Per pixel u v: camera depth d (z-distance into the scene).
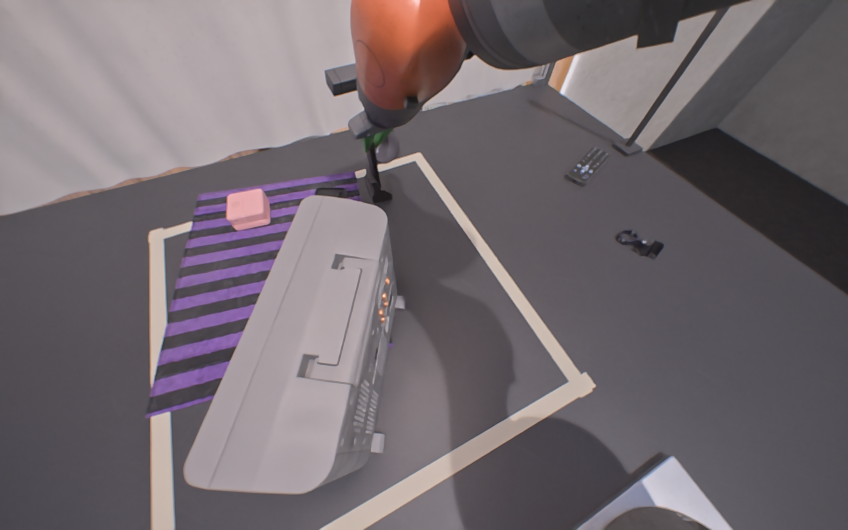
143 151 0.703
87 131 0.634
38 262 0.601
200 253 0.617
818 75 1.746
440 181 0.759
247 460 0.232
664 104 1.706
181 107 0.664
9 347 0.507
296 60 0.693
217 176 0.753
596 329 0.547
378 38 0.285
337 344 0.288
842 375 0.510
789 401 0.485
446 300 0.573
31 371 0.486
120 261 0.607
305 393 0.262
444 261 0.624
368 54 0.310
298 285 0.315
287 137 0.819
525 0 0.176
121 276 0.588
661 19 0.166
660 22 0.168
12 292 0.563
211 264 0.602
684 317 0.564
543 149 0.843
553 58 0.217
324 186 0.734
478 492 0.411
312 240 0.347
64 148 0.631
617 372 0.505
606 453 0.440
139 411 0.457
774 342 0.541
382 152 0.793
